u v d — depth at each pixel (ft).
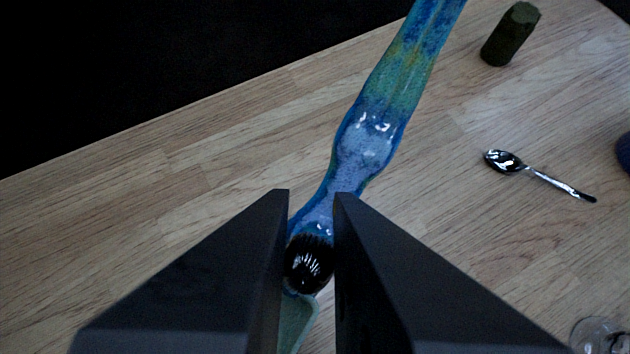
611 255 1.209
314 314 0.459
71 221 1.210
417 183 1.306
